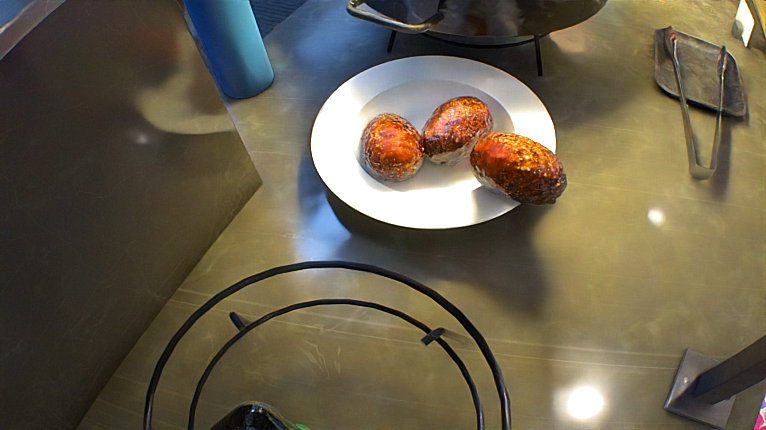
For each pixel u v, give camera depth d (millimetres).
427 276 442
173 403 397
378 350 410
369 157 457
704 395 332
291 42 638
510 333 406
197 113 387
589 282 422
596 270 427
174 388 405
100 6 262
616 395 365
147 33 306
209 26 488
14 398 304
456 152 466
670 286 409
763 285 393
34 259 295
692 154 454
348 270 452
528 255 443
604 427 352
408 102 540
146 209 380
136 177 357
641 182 471
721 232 430
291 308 391
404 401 384
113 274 373
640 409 355
